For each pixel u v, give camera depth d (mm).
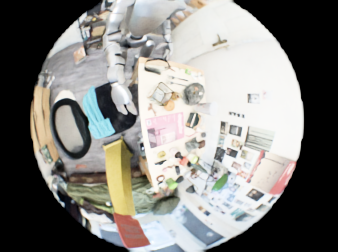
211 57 698
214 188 501
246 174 486
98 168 987
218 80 723
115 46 189
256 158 425
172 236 539
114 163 661
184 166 788
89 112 503
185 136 710
